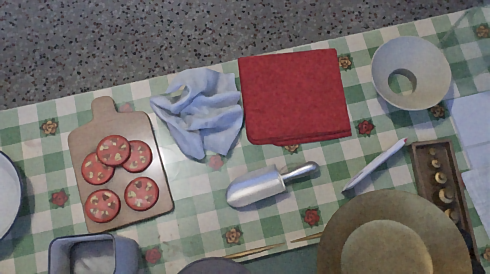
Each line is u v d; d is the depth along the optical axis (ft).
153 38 5.772
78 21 5.826
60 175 2.720
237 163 2.746
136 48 5.735
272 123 2.781
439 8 5.908
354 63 2.919
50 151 2.758
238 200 2.670
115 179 2.671
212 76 2.758
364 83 2.885
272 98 2.822
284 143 2.764
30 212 2.663
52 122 2.805
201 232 2.640
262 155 2.760
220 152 2.704
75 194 2.692
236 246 2.621
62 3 5.891
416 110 2.601
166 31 5.798
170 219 2.658
